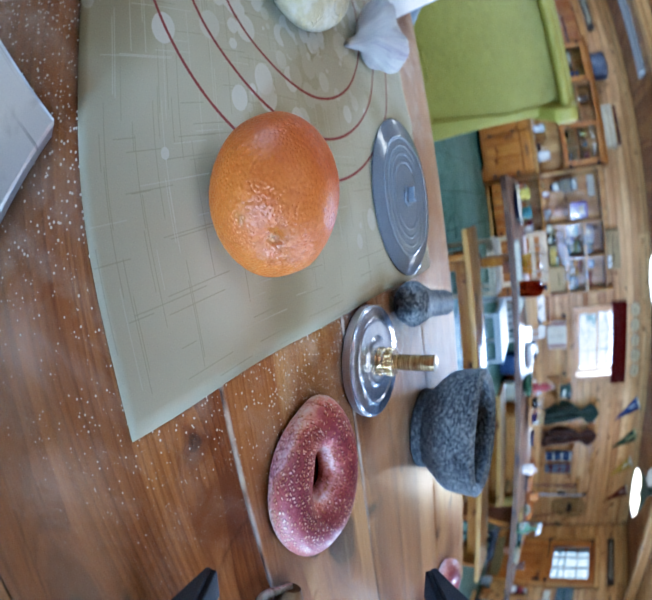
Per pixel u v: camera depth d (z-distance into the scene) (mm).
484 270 4434
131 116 149
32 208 106
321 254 275
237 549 189
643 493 1843
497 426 3045
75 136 124
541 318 3206
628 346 4057
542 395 5067
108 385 137
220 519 182
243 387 207
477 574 2481
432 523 446
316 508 219
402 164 392
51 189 115
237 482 196
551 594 3778
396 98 408
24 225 103
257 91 223
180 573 153
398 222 376
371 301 334
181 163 177
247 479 203
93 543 116
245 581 190
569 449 4823
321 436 232
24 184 102
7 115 82
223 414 193
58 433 112
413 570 393
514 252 2115
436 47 1793
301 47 265
